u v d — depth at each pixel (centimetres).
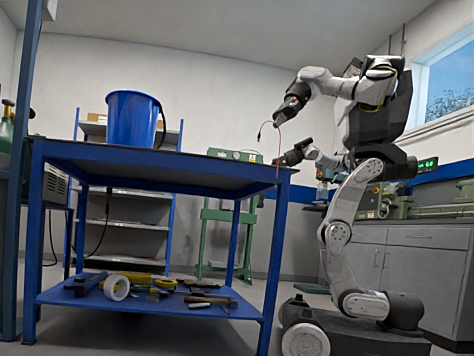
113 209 339.9
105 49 320.6
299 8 244.8
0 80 292.4
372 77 84.1
